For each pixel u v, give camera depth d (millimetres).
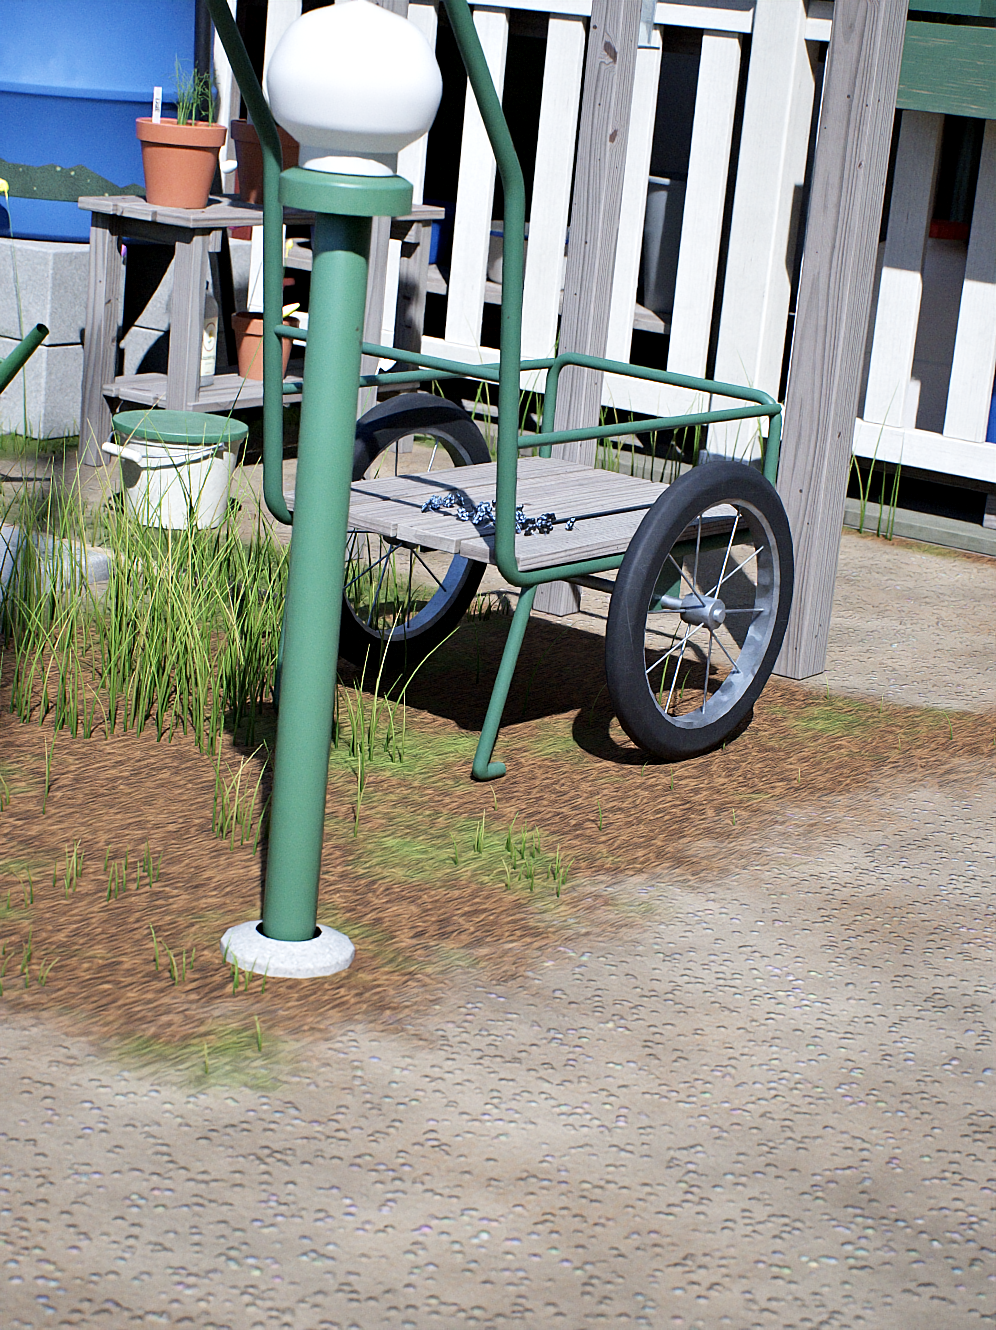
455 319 5263
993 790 3147
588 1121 2135
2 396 4736
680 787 3042
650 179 5172
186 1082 2136
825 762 3196
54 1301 1778
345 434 2295
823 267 3447
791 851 2853
